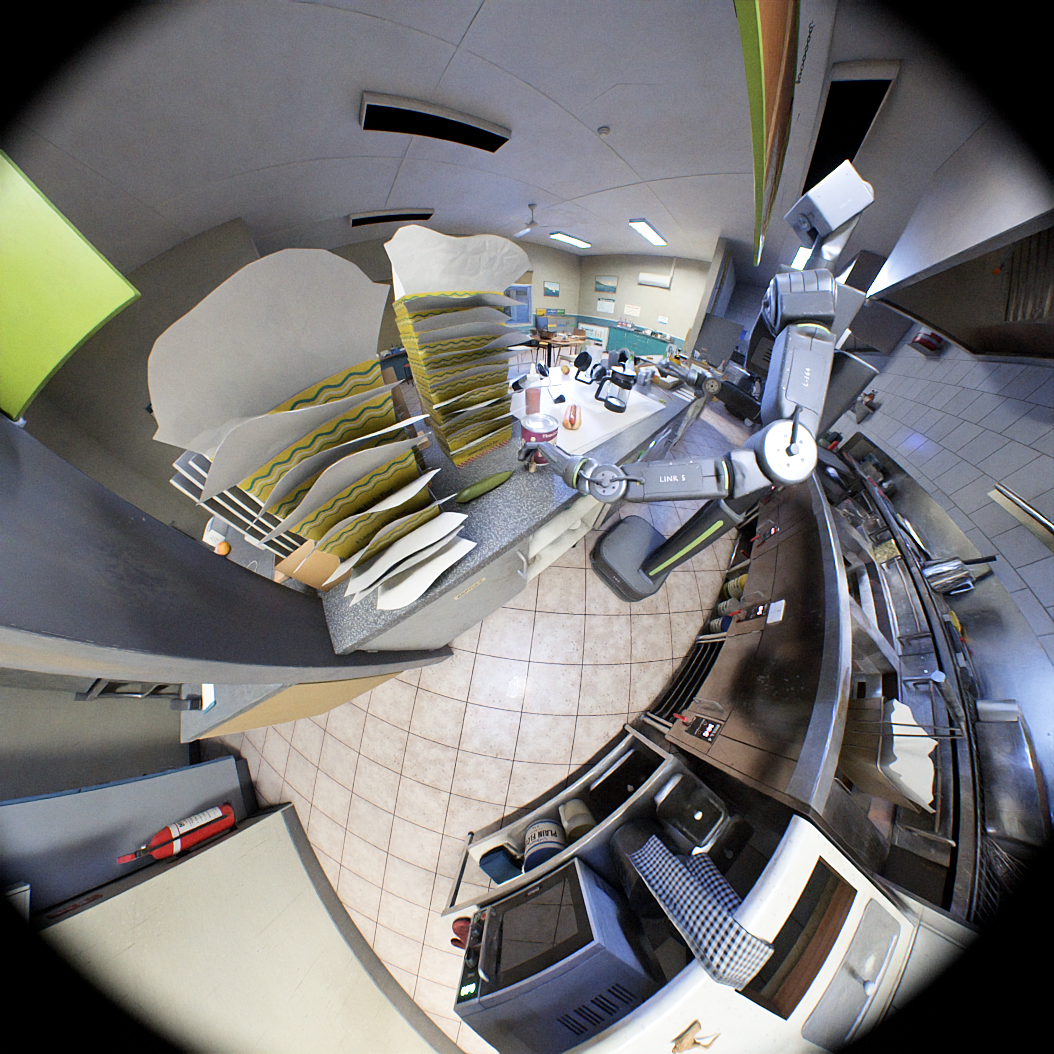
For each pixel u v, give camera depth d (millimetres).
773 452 139
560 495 510
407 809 369
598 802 334
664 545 867
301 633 240
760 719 190
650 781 271
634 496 290
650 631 964
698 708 422
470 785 504
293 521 140
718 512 477
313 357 86
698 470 225
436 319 265
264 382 71
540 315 4445
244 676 109
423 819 342
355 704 734
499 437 596
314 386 106
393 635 421
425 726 711
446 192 811
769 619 422
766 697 225
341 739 573
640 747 501
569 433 659
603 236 1936
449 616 573
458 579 407
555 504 494
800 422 110
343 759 493
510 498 512
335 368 109
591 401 816
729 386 379
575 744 635
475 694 842
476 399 463
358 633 320
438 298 228
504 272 250
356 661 332
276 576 353
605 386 941
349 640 309
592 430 670
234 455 71
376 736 632
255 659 125
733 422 2590
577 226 1716
